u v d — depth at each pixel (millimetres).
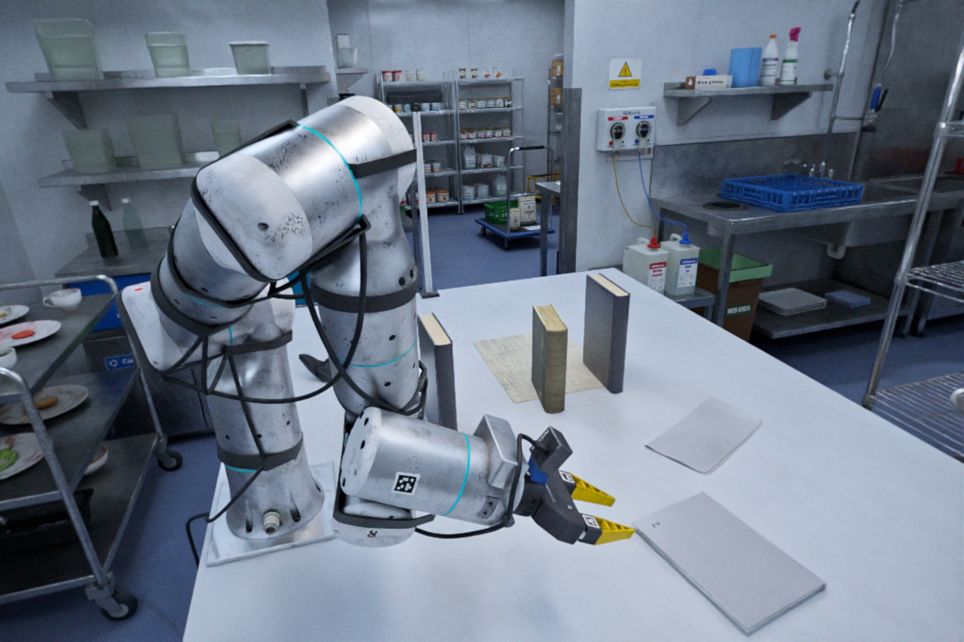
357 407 656
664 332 1578
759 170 3518
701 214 2940
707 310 2928
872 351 3330
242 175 405
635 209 3391
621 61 3028
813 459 1036
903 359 3224
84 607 1840
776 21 3203
